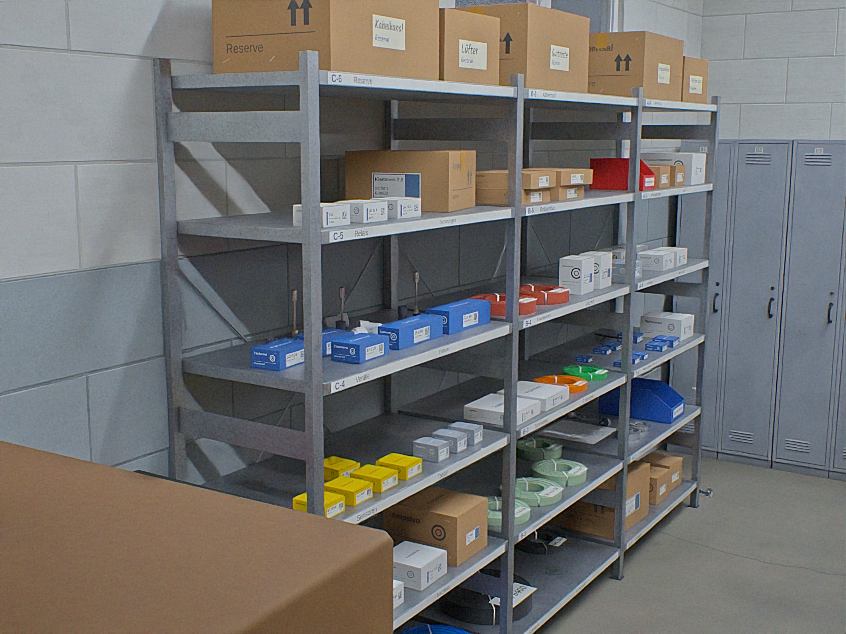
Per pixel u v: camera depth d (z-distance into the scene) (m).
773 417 5.628
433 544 3.160
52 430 2.390
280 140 2.348
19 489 0.363
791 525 4.863
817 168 5.312
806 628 3.846
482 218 2.976
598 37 4.083
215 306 2.805
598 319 4.156
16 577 0.291
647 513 4.605
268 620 0.273
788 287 5.481
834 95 5.637
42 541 0.317
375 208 2.600
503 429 3.305
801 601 4.069
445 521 3.124
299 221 2.461
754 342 5.623
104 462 2.531
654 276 4.275
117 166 2.473
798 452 5.582
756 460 5.725
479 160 3.943
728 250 5.626
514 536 3.374
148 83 2.528
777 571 4.349
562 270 3.791
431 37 2.742
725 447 5.800
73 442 2.445
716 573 4.327
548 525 4.479
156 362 2.643
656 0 5.326
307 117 2.274
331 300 3.243
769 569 4.369
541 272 4.386
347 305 3.317
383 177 2.964
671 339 4.618
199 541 0.318
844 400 5.411
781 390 5.582
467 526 3.163
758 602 4.059
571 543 4.282
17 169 2.242
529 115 4.168
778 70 5.776
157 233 2.602
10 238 2.245
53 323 2.363
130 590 0.283
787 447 5.610
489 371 3.304
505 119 3.140
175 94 2.606
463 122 3.220
